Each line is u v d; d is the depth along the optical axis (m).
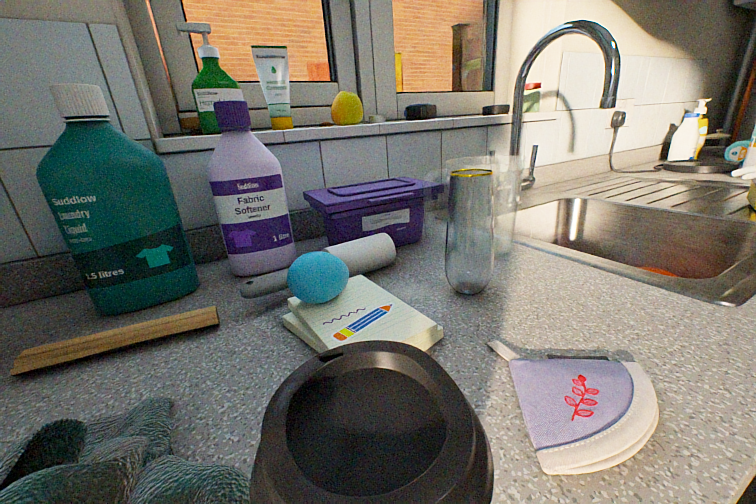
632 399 0.227
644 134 1.216
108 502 0.145
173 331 0.351
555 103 0.933
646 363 0.275
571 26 0.582
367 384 0.128
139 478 0.163
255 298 0.436
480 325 0.343
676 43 1.156
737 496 0.196
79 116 0.364
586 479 0.192
